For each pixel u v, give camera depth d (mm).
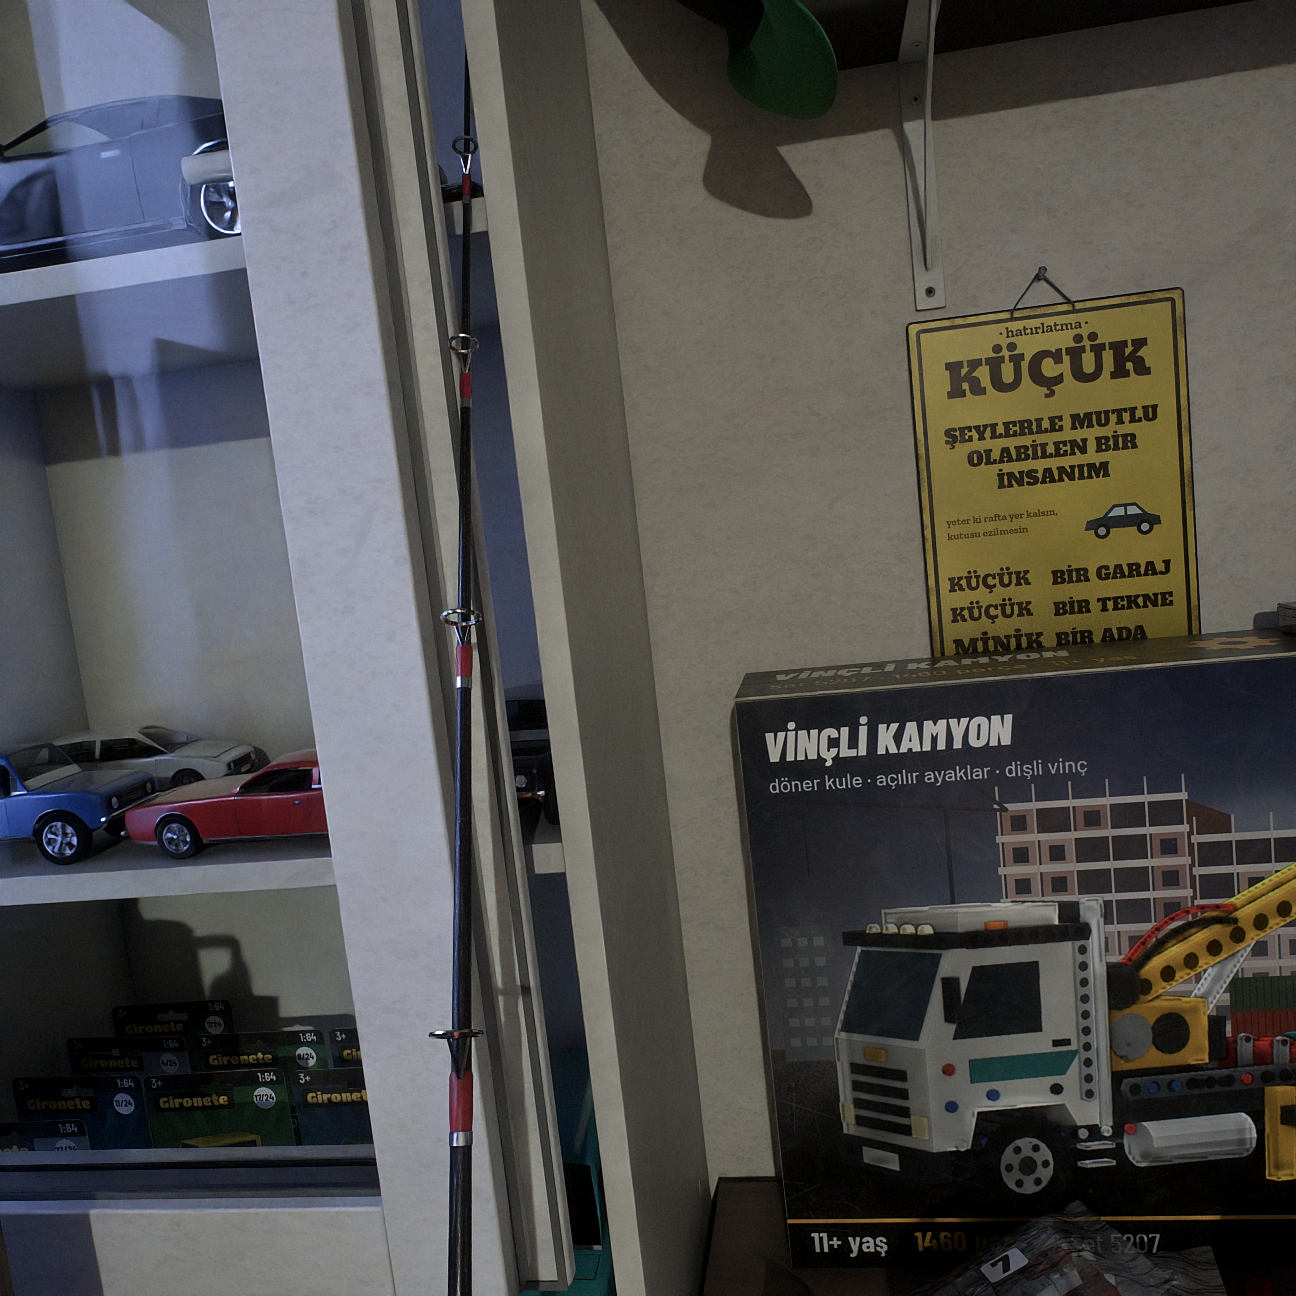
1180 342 836
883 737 780
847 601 901
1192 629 862
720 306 885
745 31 715
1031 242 846
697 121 869
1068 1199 805
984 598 881
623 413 887
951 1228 820
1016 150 839
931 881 788
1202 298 834
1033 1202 809
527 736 719
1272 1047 769
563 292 705
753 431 894
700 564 915
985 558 877
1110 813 764
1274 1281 776
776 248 873
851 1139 822
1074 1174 801
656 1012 800
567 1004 966
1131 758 757
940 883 788
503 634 930
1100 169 832
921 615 894
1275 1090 773
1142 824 762
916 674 807
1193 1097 782
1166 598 862
